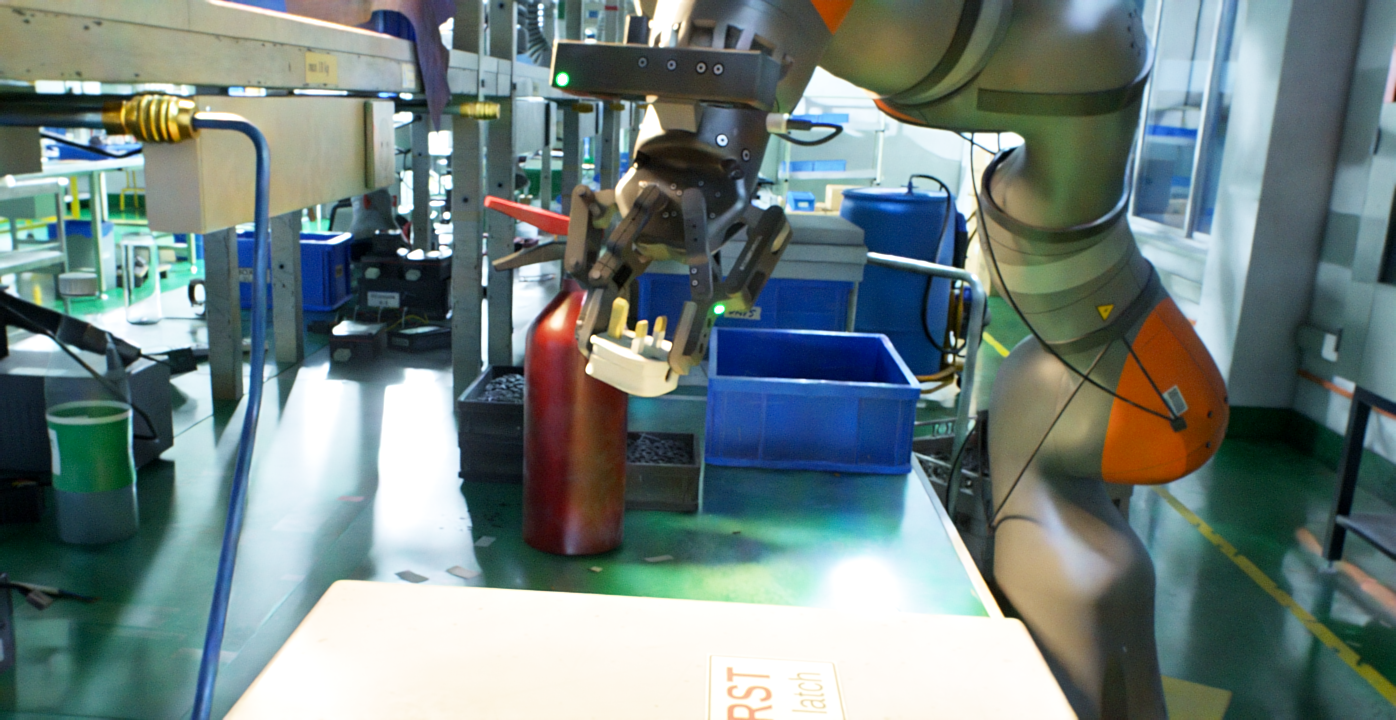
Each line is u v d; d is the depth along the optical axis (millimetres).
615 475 1348
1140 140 7902
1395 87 4259
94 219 7734
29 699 1002
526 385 1336
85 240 7901
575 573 1308
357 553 1342
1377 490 4626
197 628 1145
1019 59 1073
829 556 1384
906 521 1512
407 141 4091
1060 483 1402
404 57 1402
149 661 1076
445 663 493
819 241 2484
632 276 785
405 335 2381
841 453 1697
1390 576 3813
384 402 2002
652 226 767
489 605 551
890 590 1293
